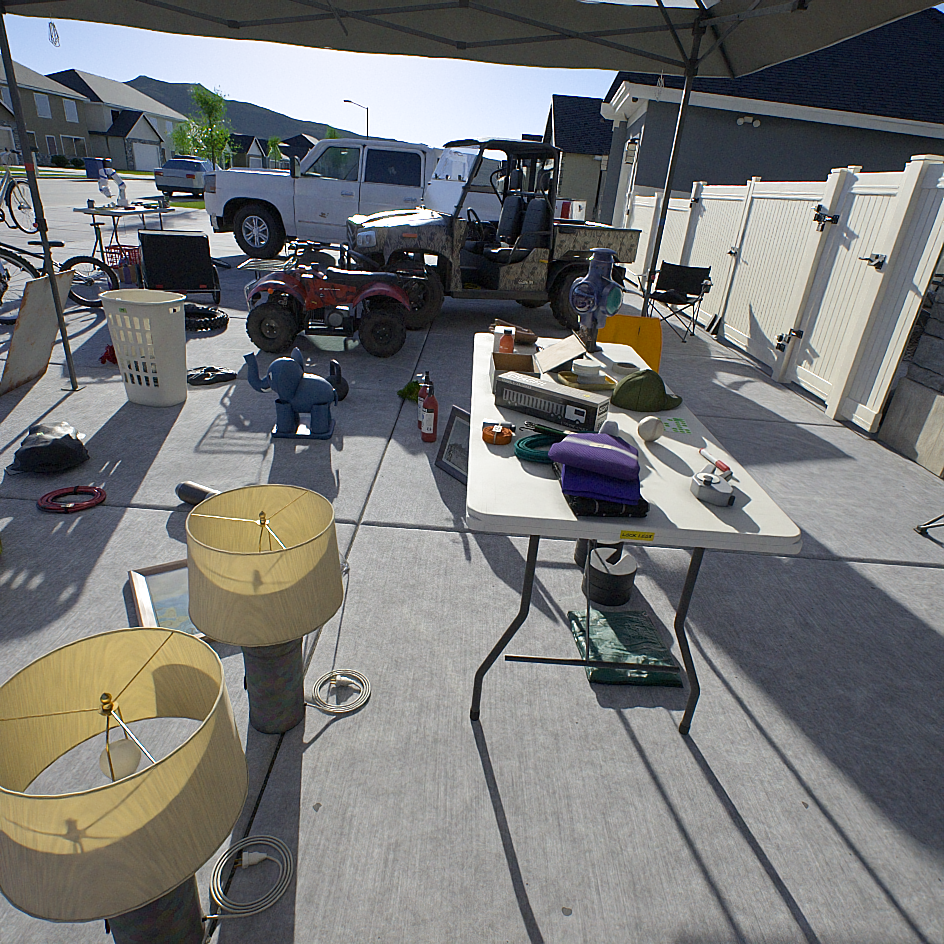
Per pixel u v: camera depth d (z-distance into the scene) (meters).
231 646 1.957
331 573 1.474
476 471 1.535
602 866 1.409
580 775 1.625
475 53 3.408
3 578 2.173
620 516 1.372
